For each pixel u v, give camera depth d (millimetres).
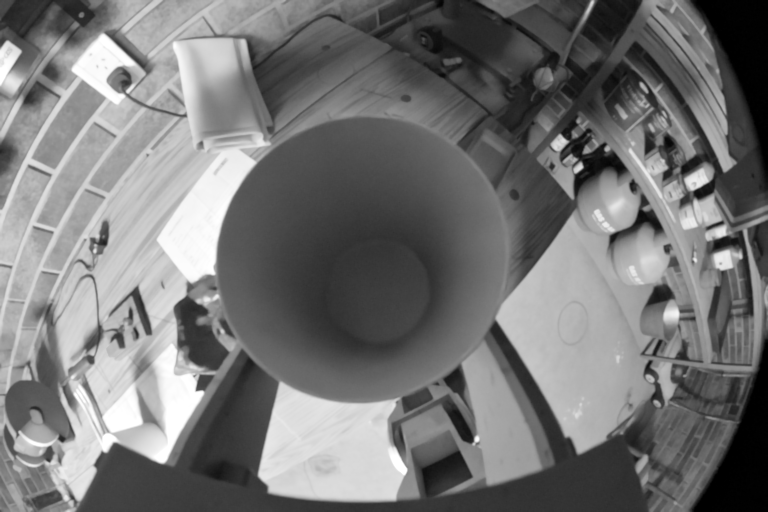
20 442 245
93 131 334
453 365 54
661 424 514
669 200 411
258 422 70
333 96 402
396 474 1024
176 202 427
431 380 54
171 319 392
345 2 451
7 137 190
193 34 333
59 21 143
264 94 430
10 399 249
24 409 274
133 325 389
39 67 171
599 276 968
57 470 397
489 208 65
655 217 682
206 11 313
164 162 451
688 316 547
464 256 91
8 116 173
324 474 1086
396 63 393
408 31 587
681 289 593
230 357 75
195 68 321
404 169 95
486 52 502
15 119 186
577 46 594
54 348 463
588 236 1015
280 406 338
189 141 446
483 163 337
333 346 117
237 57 360
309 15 445
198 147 331
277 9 392
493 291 60
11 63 88
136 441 296
